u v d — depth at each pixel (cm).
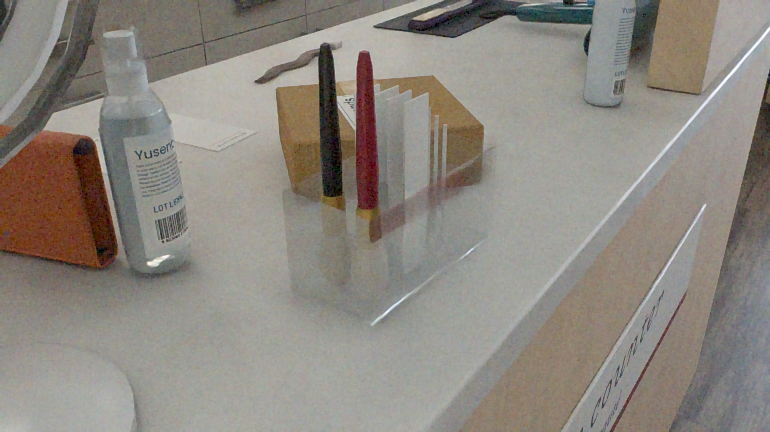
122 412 34.2
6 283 47.3
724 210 126.7
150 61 207.5
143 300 45.4
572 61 94.7
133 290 46.4
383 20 118.5
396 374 38.7
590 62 76.8
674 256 88.1
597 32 74.9
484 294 45.6
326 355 40.3
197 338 41.8
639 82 86.0
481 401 41.1
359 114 38.6
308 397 37.2
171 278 47.7
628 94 81.9
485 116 75.7
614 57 75.1
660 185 71.6
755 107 126.1
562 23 107.9
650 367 99.0
